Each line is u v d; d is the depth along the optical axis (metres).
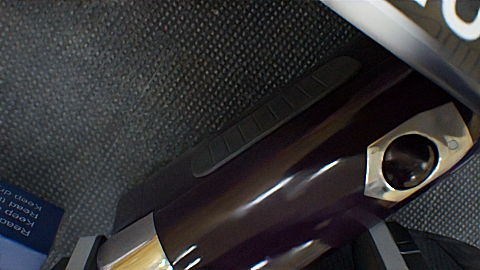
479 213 0.209
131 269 0.130
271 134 0.140
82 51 0.165
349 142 0.127
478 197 0.207
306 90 0.148
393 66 0.133
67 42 0.164
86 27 0.163
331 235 0.130
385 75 0.132
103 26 0.164
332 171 0.126
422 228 0.207
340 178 0.126
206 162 0.145
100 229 0.184
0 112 0.167
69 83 0.168
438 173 0.130
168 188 0.149
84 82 0.168
